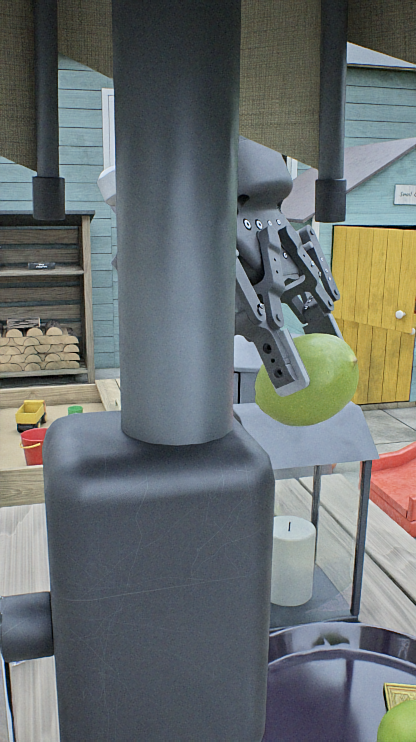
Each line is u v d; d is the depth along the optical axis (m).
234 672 0.217
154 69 0.180
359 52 5.183
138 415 0.208
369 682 0.633
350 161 3.918
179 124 0.182
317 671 0.648
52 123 0.306
